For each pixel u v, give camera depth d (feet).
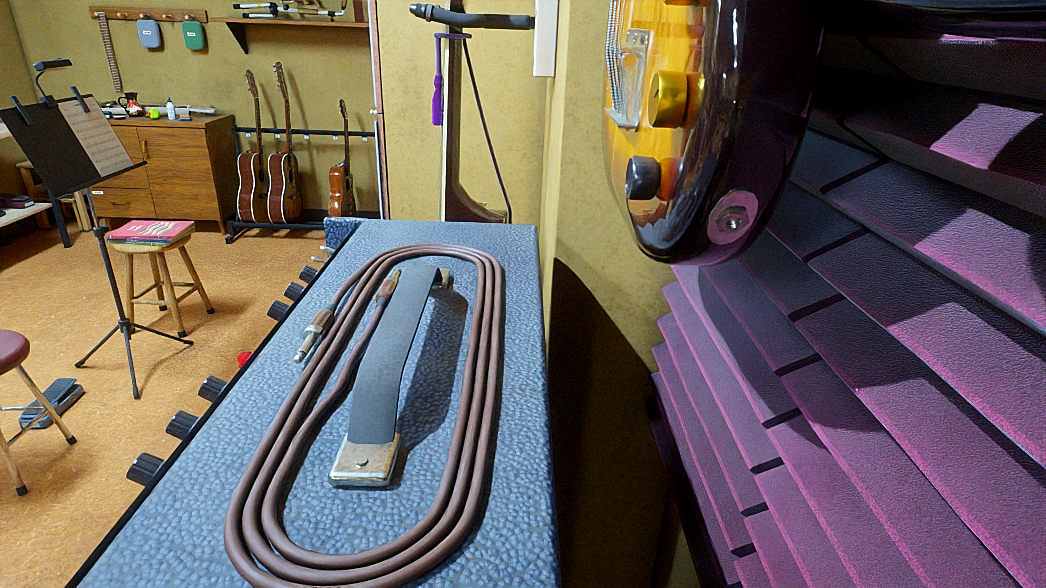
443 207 2.737
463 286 1.625
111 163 7.839
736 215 0.850
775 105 0.760
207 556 0.801
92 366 8.747
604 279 2.307
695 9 0.839
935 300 0.888
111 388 8.268
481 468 0.947
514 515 0.886
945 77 0.897
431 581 0.778
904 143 0.873
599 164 2.120
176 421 1.139
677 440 2.070
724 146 0.790
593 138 2.082
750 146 0.788
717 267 1.746
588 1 1.902
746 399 1.573
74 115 7.465
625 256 2.267
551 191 2.526
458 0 2.333
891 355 0.994
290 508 0.883
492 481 0.949
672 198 0.924
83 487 6.572
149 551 0.805
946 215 0.853
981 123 0.787
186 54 13.395
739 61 0.743
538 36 2.424
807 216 1.273
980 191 0.837
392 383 1.026
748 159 0.799
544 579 0.787
